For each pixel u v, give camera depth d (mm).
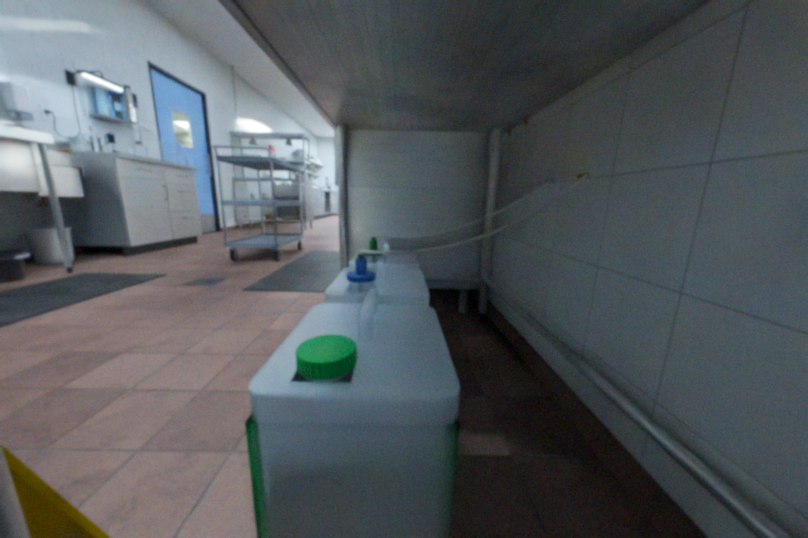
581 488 558
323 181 10532
